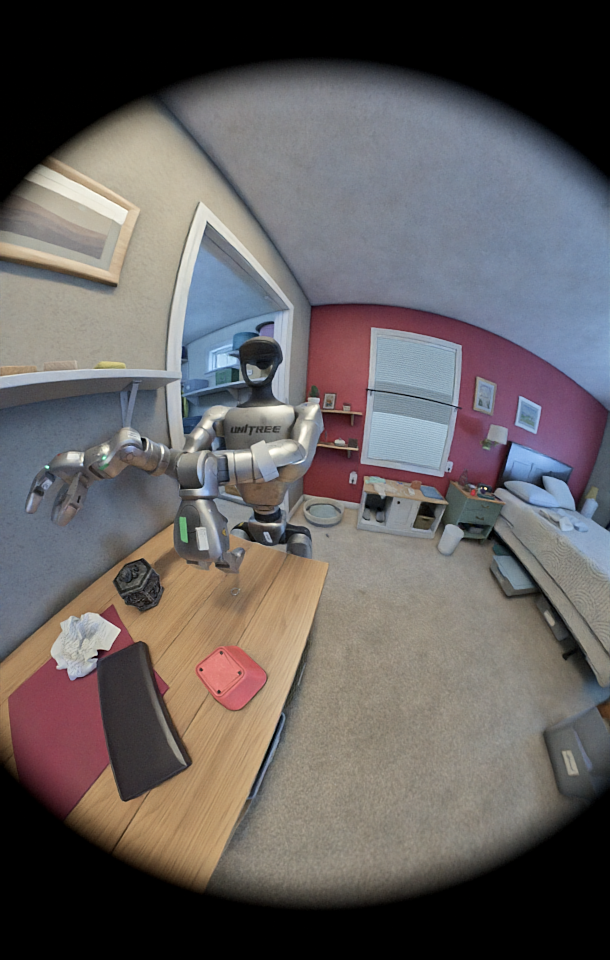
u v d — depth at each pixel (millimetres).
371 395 1567
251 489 466
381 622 816
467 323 918
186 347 1808
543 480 1060
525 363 794
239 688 110
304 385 1650
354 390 1605
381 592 1030
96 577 196
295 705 386
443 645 586
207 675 109
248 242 332
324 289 1009
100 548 226
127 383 213
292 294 912
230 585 331
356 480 1975
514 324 548
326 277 837
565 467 859
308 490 2194
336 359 1517
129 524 331
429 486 1729
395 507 1545
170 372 281
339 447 1685
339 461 1944
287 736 246
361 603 958
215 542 185
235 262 390
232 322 1501
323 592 1044
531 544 723
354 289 967
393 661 575
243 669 130
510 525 1053
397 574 1172
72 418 134
